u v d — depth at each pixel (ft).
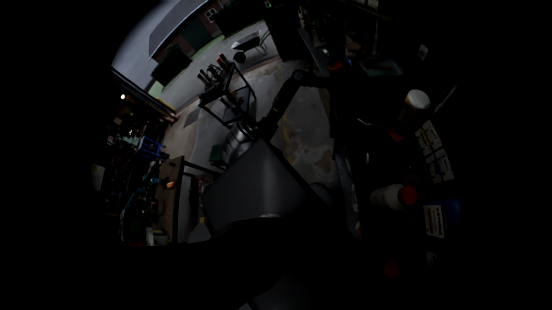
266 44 10.850
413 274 0.838
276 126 1.844
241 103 6.294
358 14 2.470
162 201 3.478
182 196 6.992
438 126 0.940
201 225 0.652
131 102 8.356
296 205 0.467
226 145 0.852
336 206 3.373
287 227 0.422
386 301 0.259
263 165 0.579
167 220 3.158
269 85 7.632
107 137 6.407
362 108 2.002
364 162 1.707
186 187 7.111
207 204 0.616
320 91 5.074
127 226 6.225
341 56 2.798
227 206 0.569
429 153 1.128
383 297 0.281
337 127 2.660
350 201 3.359
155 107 10.300
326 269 0.343
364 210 1.484
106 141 6.150
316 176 4.688
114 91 6.251
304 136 5.458
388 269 0.989
